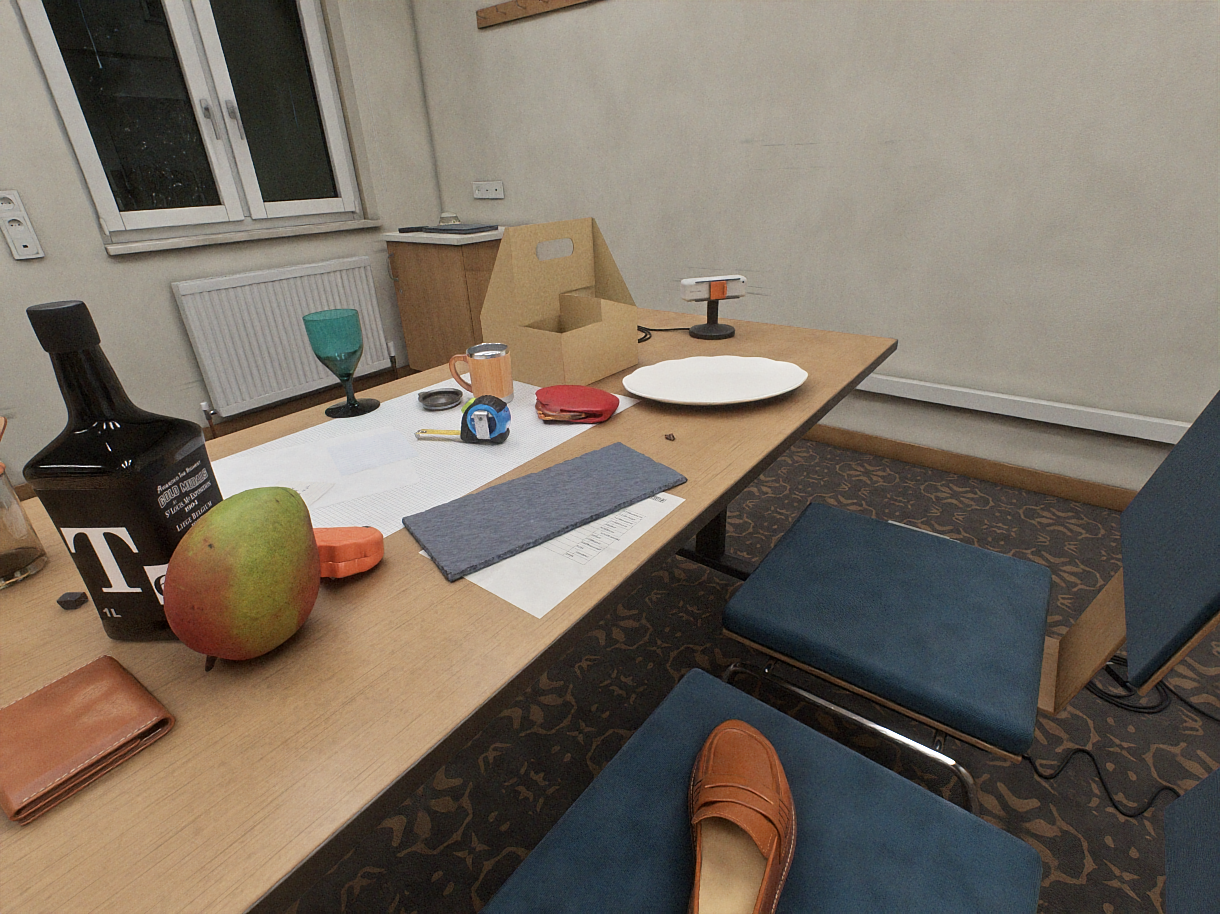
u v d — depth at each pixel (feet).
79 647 1.606
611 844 1.971
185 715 1.386
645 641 4.882
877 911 1.767
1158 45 5.014
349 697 1.415
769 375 3.323
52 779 1.194
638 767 2.220
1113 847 3.309
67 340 1.345
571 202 9.314
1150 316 5.662
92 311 7.541
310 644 1.582
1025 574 3.143
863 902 1.790
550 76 8.724
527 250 3.224
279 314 9.026
